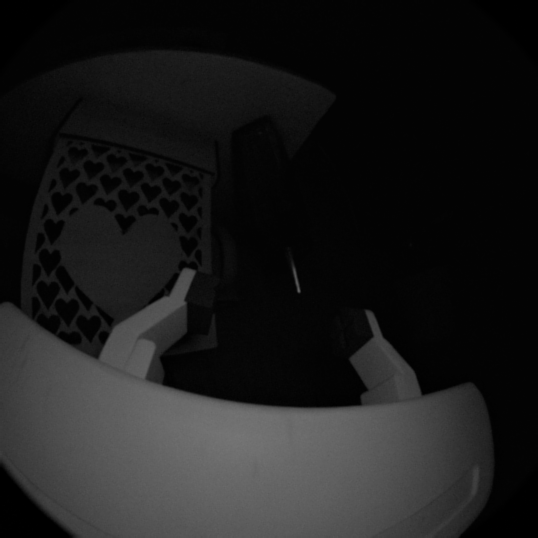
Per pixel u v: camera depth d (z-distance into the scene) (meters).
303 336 0.455
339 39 0.468
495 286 0.726
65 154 0.077
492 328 0.722
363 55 0.538
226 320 0.398
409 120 0.935
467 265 0.914
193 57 0.092
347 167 0.657
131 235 0.117
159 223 0.133
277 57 0.526
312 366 0.437
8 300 0.177
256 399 0.363
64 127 0.069
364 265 0.625
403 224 0.542
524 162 0.523
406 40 0.385
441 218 0.494
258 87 0.134
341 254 0.594
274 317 0.442
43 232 0.069
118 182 0.156
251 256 0.469
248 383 0.370
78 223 0.089
